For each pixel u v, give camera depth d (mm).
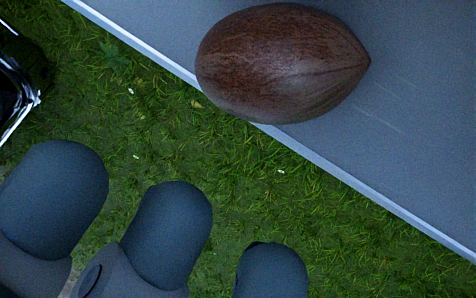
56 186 120
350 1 109
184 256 143
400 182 146
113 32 148
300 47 98
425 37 108
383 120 130
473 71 109
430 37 107
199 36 136
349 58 100
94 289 136
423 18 105
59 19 1316
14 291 113
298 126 146
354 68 101
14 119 1492
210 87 110
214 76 107
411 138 131
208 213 150
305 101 102
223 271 2156
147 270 138
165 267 140
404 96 122
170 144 1552
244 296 145
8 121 1477
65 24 1321
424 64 113
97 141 1741
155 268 139
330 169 154
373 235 1456
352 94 128
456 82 113
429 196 145
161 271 139
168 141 1544
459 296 1508
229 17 109
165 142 1556
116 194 2018
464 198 140
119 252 139
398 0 104
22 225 115
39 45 1445
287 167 1382
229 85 105
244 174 1502
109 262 139
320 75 99
